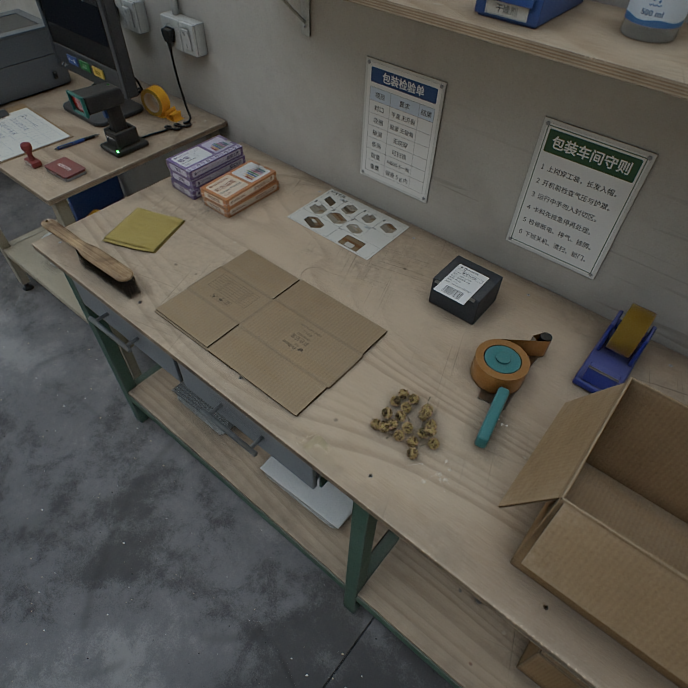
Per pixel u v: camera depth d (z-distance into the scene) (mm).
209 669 1391
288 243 1338
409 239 1365
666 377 1080
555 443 781
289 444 946
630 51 712
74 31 1524
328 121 1396
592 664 728
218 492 1726
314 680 1382
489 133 1120
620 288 1131
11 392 1966
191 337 1108
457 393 1035
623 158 972
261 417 983
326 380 1037
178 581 1536
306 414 991
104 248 1301
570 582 666
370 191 1445
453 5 824
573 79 953
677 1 694
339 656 1421
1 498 1689
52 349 2113
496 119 1092
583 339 1145
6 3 2169
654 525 860
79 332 2179
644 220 1016
